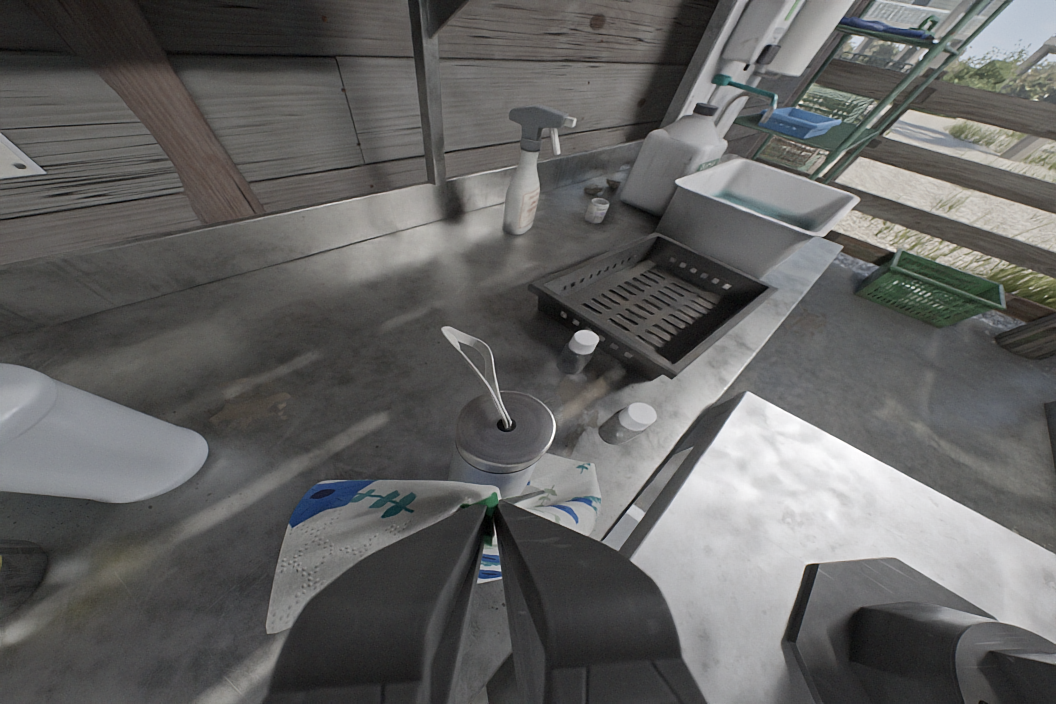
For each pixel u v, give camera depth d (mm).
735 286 650
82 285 423
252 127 494
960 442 1543
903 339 2039
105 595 273
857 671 268
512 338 527
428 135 570
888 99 1071
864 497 384
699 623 284
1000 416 1695
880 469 413
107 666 248
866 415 1578
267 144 520
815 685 261
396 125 626
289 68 473
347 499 143
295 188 592
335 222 583
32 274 387
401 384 444
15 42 330
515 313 567
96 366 404
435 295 571
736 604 297
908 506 384
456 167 784
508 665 323
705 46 880
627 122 1097
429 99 520
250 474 347
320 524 131
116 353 419
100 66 370
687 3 883
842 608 298
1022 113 1701
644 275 695
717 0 951
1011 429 1643
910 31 1023
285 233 541
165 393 393
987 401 1759
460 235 709
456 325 530
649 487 1202
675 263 701
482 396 181
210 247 486
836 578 315
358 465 367
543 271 661
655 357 451
